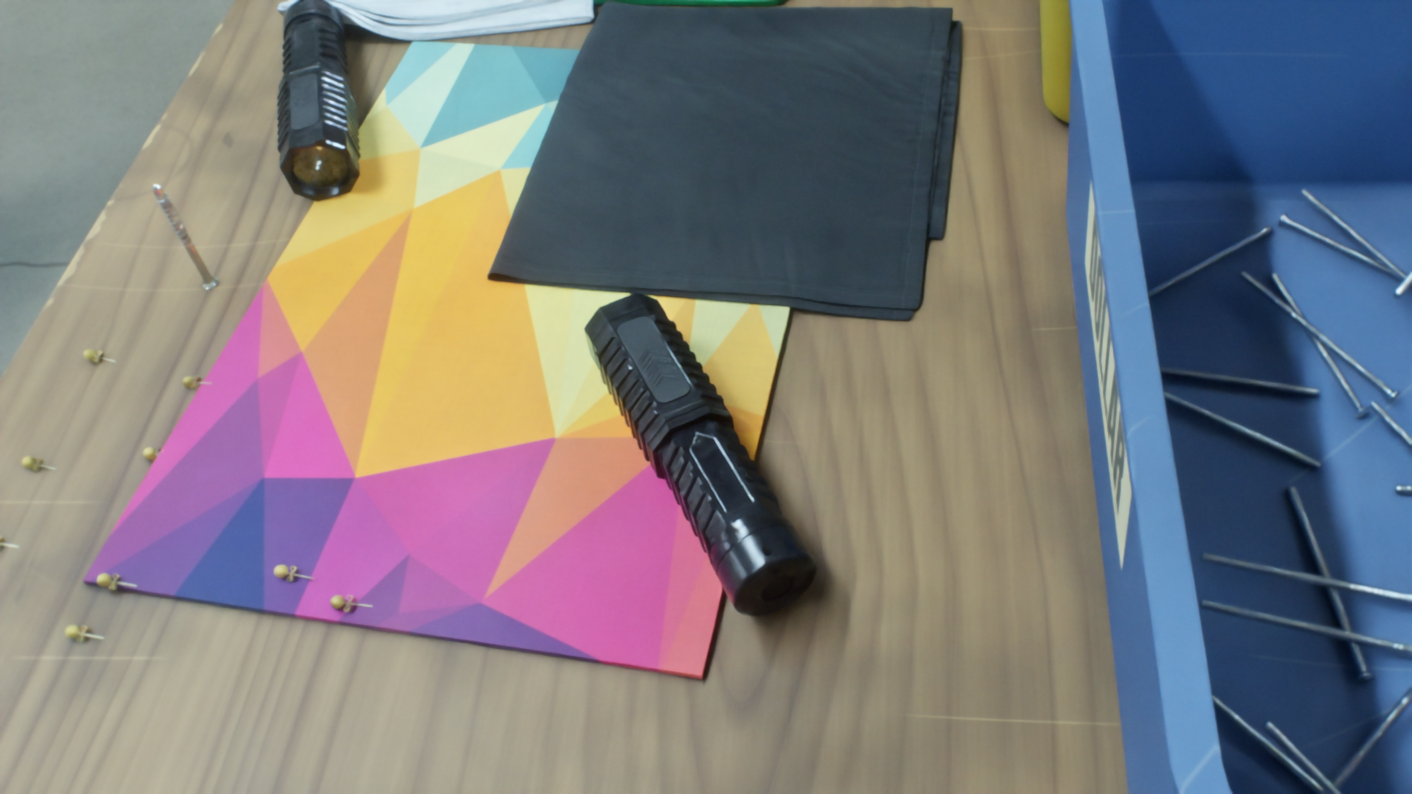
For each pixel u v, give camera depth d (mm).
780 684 414
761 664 419
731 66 629
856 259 537
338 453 493
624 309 484
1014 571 433
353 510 474
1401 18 474
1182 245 521
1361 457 444
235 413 512
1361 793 368
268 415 510
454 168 604
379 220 584
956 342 504
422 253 566
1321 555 416
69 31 2369
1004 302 516
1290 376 471
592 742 407
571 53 657
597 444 483
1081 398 480
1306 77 497
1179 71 502
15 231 1986
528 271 547
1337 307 491
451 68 659
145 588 460
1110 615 408
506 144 612
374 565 457
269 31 705
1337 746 378
